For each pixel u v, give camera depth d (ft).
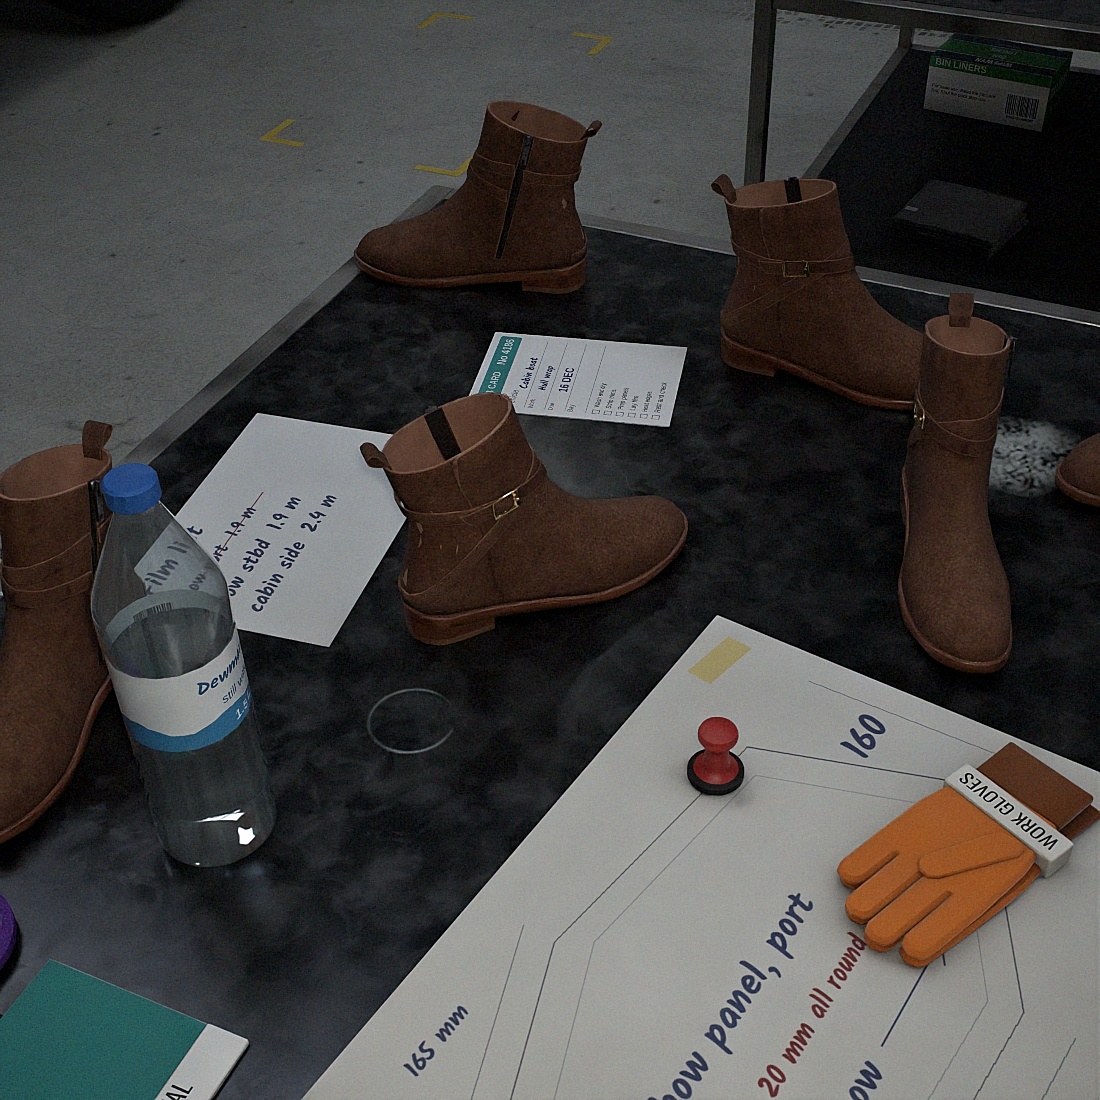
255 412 4.965
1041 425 4.793
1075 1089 3.008
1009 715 3.818
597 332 5.298
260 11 15.377
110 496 2.904
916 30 14.519
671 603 4.181
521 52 14.347
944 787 3.559
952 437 3.988
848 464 4.659
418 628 4.051
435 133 12.979
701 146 12.642
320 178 12.358
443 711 3.881
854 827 3.539
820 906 3.367
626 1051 3.100
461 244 5.466
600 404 4.942
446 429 3.893
